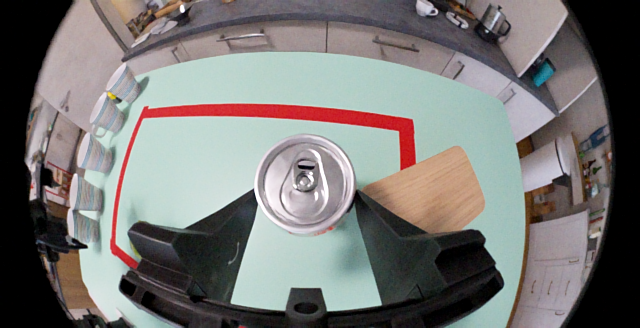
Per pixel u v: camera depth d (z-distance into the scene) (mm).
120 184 260
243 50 598
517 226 231
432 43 462
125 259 208
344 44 553
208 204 256
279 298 215
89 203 192
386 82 329
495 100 333
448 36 425
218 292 65
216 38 527
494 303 182
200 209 253
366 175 271
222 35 512
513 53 387
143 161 278
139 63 557
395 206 242
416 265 59
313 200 108
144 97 337
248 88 324
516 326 543
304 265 231
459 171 257
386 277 79
